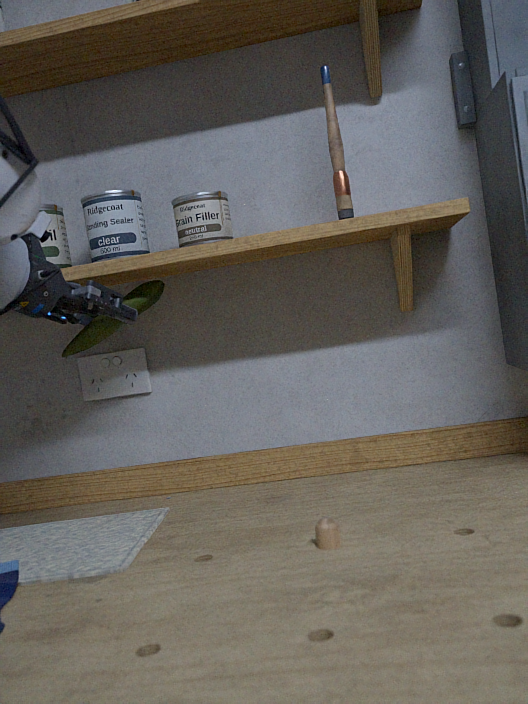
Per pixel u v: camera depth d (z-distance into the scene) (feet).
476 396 3.319
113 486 3.552
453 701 1.363
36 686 1.692
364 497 2.896
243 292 3.447
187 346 3.507
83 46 3.080
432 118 3.263
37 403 3.645
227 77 3.388
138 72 3.449
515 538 2.174
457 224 3.278
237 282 3.448
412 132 3.280
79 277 2.983
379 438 3.340
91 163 3.515
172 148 3.450
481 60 2.892
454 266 3.293
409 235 2.874
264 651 1.685
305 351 3.423
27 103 3.542
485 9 2.768
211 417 3.514
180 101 3.429
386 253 3.334
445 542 2.231
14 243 2.630
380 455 3.345
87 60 3.235
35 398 3.644
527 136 2.536
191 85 3.416
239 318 3.459
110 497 3.559
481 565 2.003
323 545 2.334
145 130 3.464
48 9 3.494
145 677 1.649
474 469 3.076
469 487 2.808
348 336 3.387
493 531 2.265
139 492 3.534
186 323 3.500
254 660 1.648
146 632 1.899
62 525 3.160
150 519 3.024
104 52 3.175
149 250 3.253
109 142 3.494
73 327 3.588
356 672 1.524
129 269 2.948
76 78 3.427
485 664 1.478
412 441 3.318
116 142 3.489
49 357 3.618
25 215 2.122
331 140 3.092
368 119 3.305
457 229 3.280
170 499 3.393
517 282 2.823
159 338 3.526
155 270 3.100
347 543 2.363
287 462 3.413
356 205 3.340
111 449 3.603
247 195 3.412
